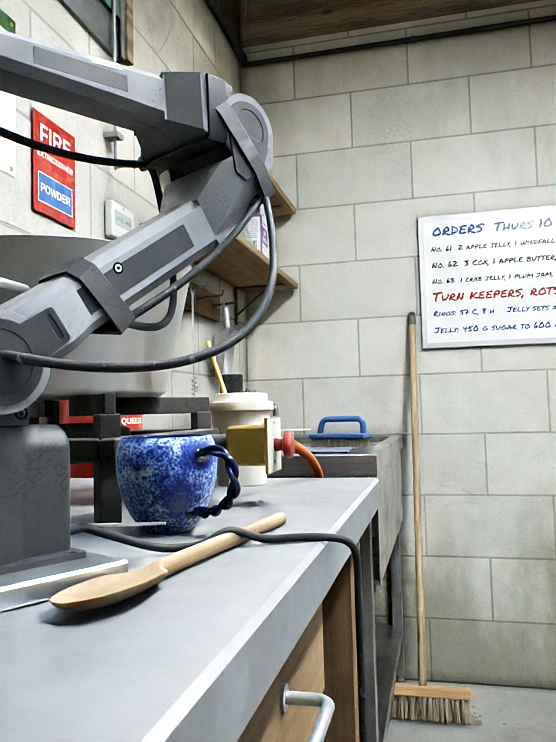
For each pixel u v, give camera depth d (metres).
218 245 0.525
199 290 2.105
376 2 2.634
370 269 2.570
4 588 0.355
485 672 2.393
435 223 2.504
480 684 2.412
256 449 0.721
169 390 1.890
